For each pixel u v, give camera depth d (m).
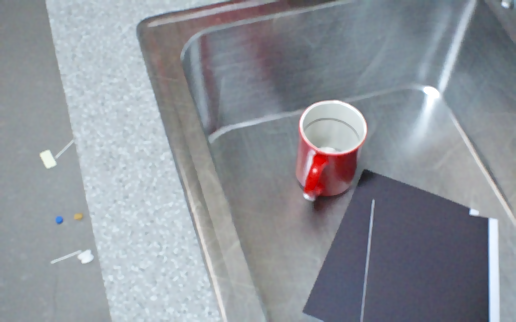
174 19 0.822
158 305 0.629
